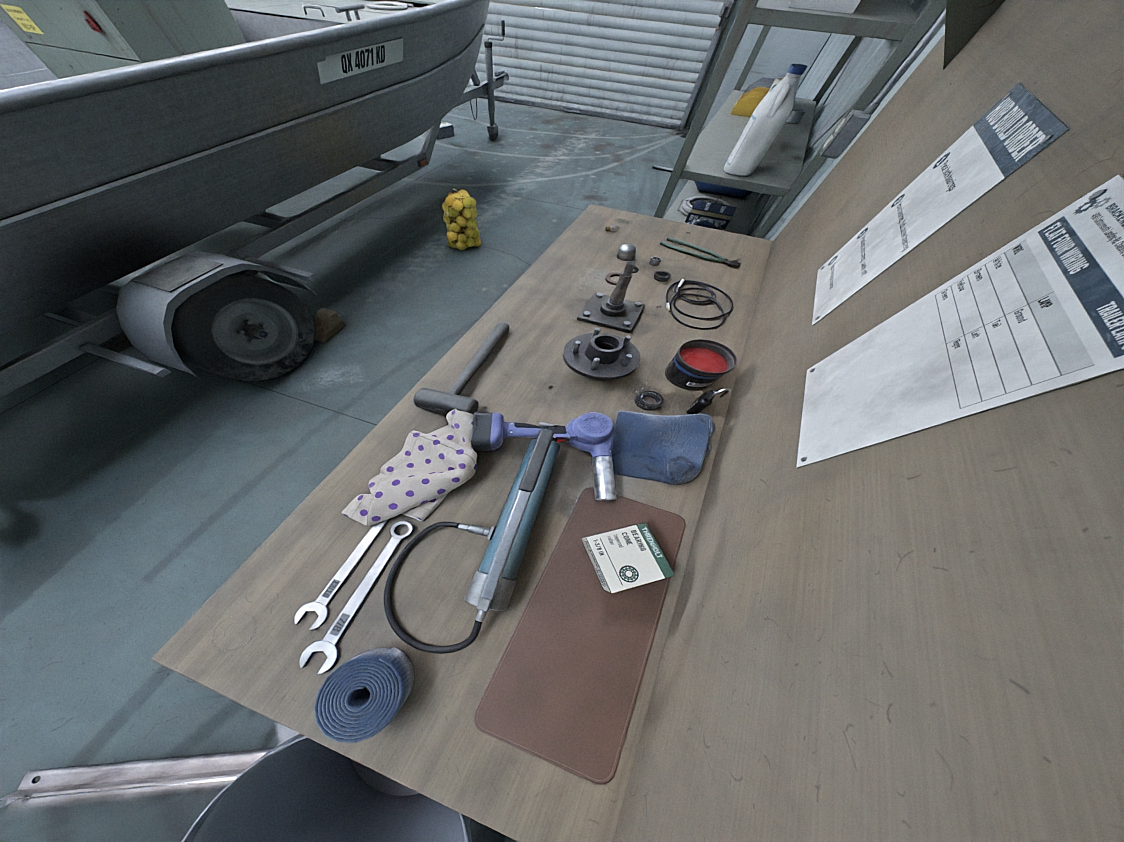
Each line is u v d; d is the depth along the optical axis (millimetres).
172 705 1041
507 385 719
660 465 619
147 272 1212
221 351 1421
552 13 3564
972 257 319
